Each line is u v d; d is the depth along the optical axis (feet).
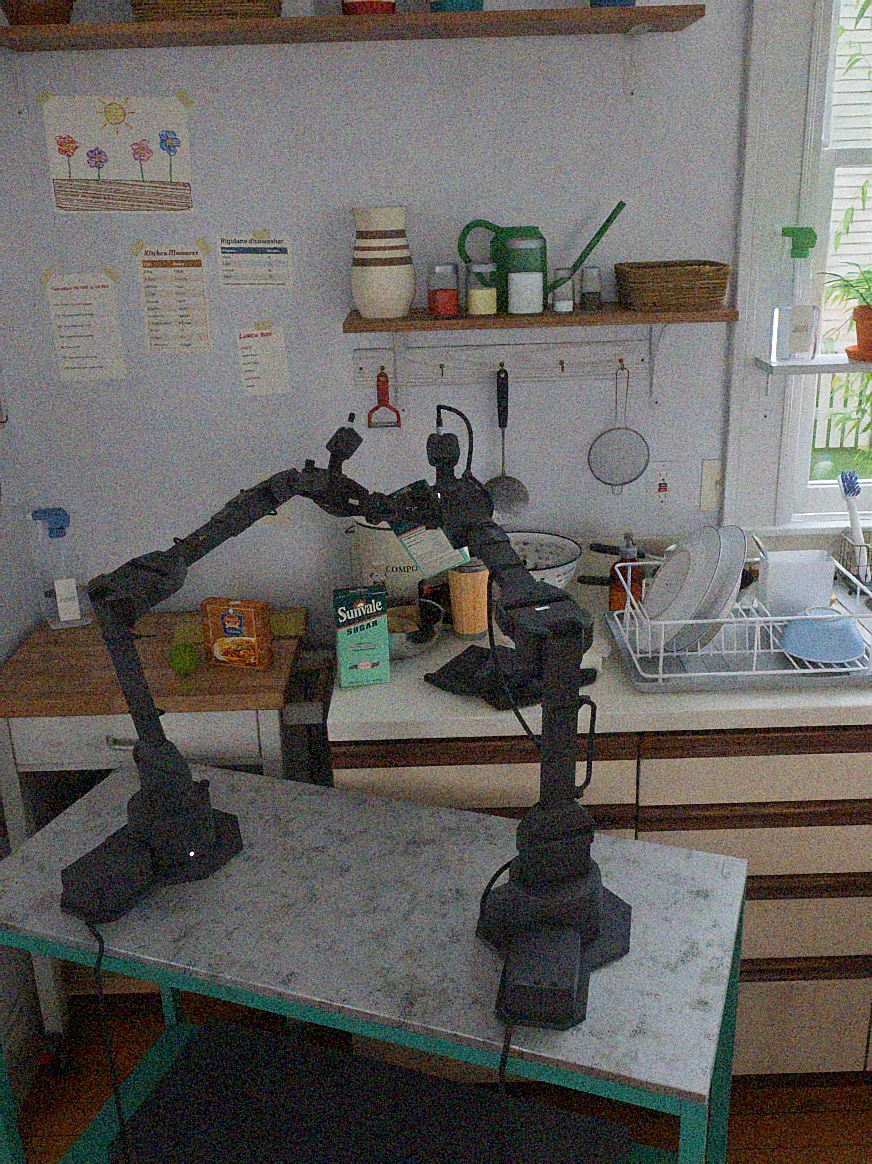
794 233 6.944
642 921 4.863
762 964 6.617
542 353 7.450
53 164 7.056
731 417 7.566
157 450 7.700
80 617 7.695
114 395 7.566
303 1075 6.138
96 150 7.031
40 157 7.046
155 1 6.205
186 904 5.076
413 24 6.220
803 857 6.384
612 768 6.172
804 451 7.912
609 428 7.683
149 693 5.140
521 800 6.235
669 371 7.553
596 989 4.462
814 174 7.136
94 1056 7.736
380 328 6.660
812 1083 7.271
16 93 6.907
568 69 6.906
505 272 6.878
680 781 6.205
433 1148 5.646
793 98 6.923
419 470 7.769
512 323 6.658
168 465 7.737
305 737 8.113
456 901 5.038
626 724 6.006
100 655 7.229
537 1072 4.183
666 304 6.731
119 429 7.646
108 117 6.966
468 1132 5.735
